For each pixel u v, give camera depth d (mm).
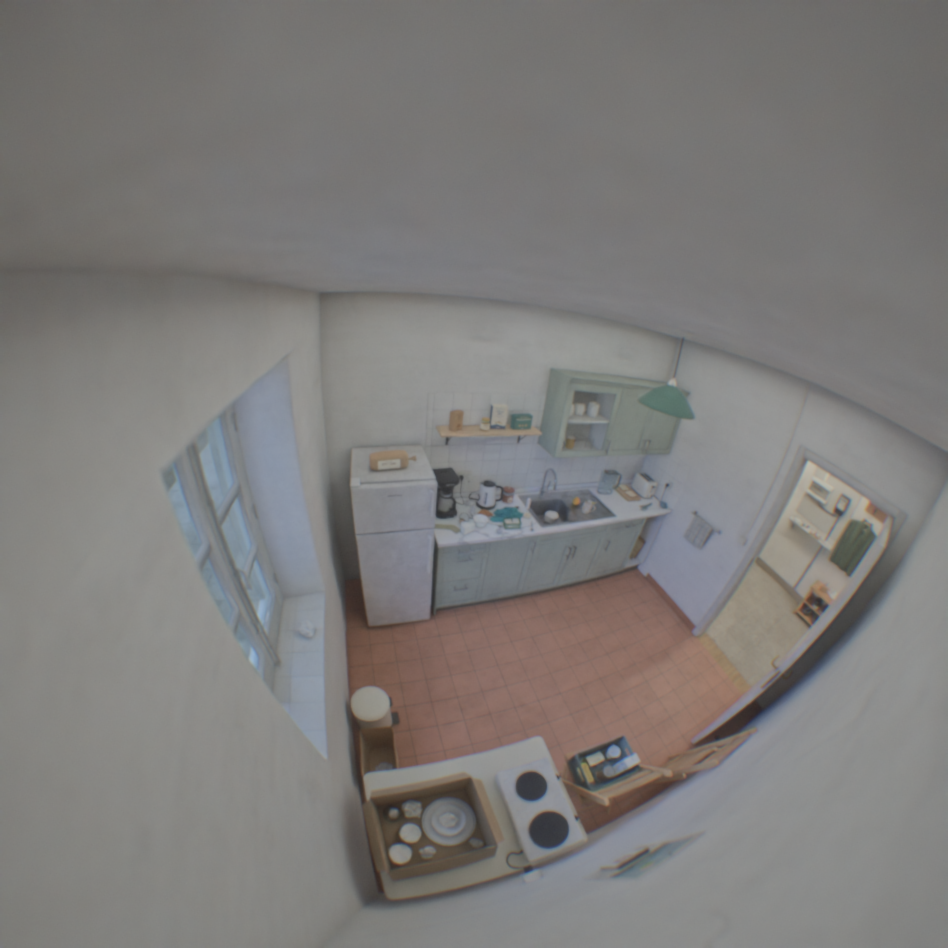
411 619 2773
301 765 697
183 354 408
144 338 297
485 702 2200
